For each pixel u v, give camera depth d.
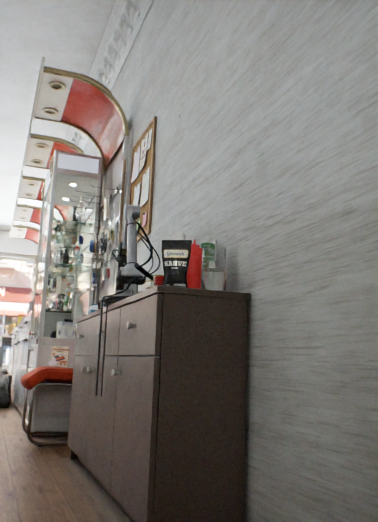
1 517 1.906
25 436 3.889
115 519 1.936
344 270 1.319
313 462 1.364
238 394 1.711
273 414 1.574
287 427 1.495
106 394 2.233
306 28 1.609
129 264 2.453
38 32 4.253
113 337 2.212
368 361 1.204
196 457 1.635
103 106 3.959
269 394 1.607
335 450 1.285
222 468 1.656
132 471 1.750
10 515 1.935
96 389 2.253
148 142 3.233
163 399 1.629
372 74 1.289
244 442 1.693
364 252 1.254
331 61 1.463
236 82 2.079
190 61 2.659
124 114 3.785
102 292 4.136
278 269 1.629
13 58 4.637
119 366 2.062
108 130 4.152
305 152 1.546
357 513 1.190
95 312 2.629
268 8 1.872
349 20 1.402
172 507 1.588
